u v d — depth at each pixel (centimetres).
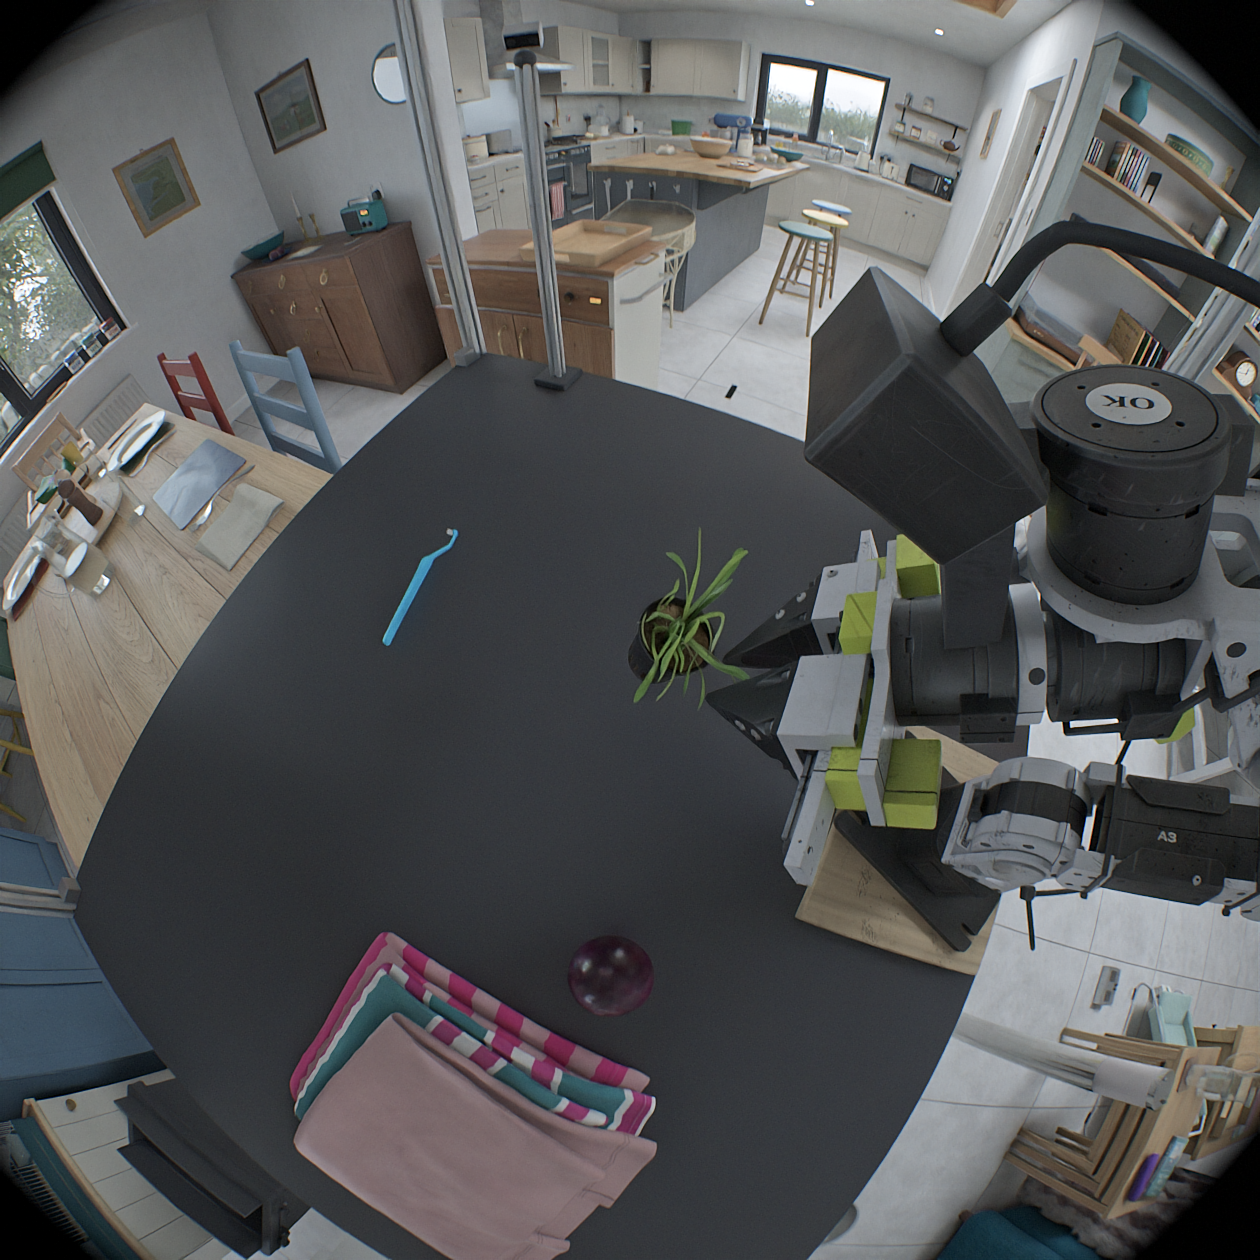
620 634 47.8
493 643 47.6
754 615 48.6
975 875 26.1
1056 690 12.2
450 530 53.4
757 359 214.9
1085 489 7.3
